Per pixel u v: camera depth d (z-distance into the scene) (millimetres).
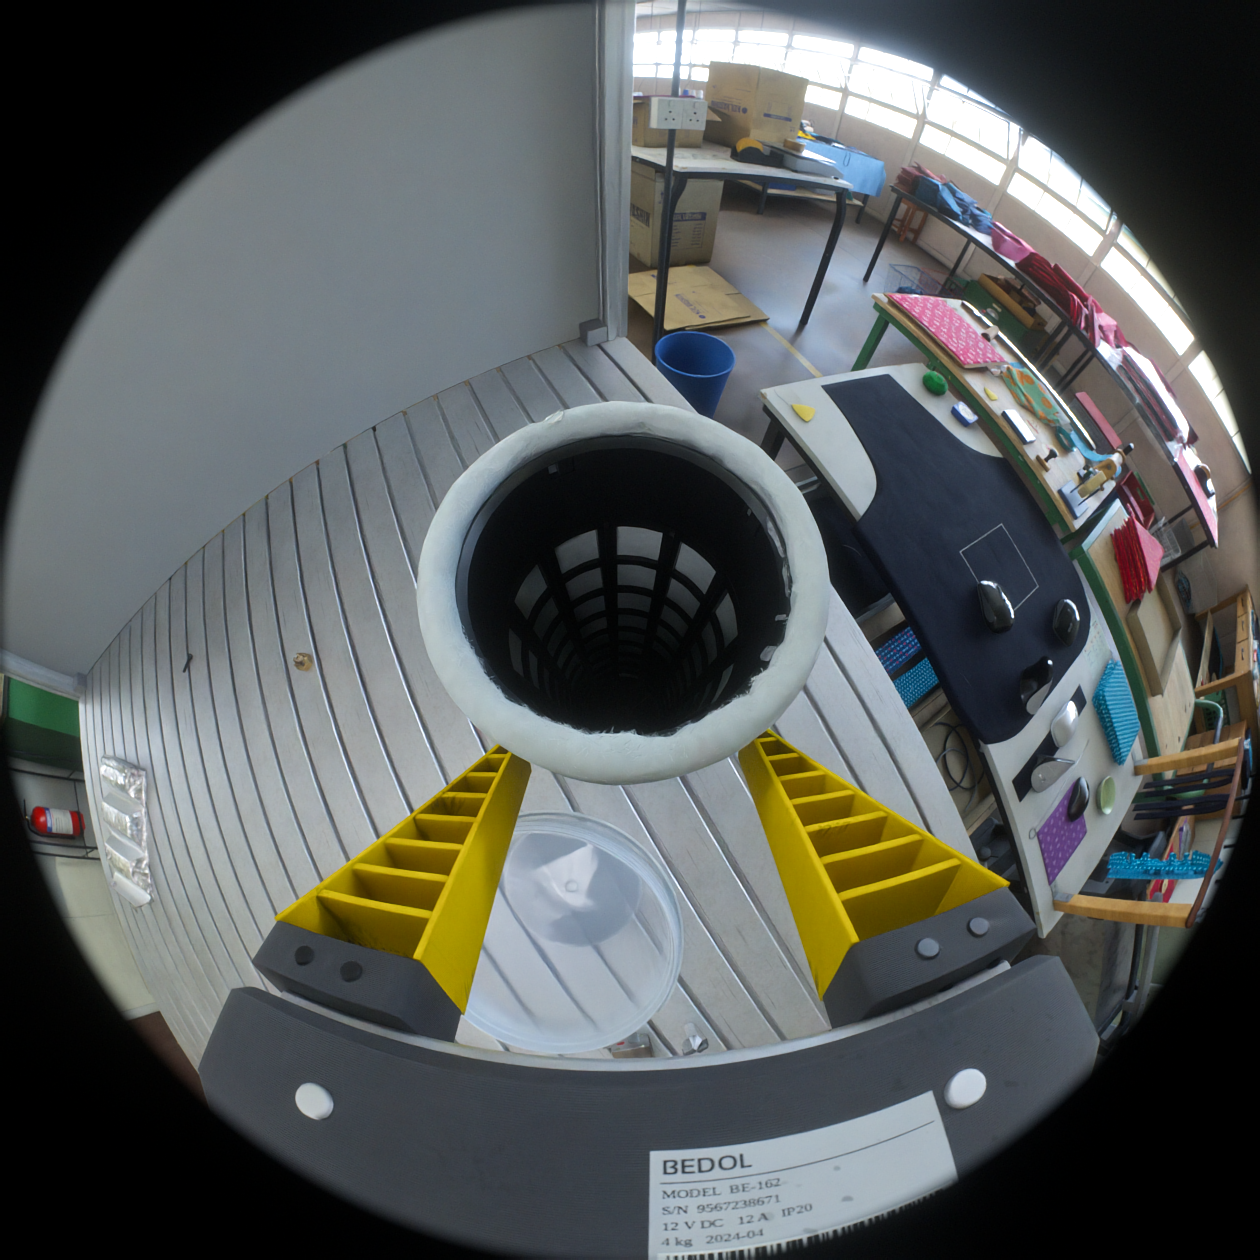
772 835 101
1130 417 1740
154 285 159
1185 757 362
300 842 417
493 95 209
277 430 493
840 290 2181
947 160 1663
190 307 230
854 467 710
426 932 59
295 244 270
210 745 443
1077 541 1635
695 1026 370
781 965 395
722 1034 374
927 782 462
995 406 771
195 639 492
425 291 453
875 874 74
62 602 308
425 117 204
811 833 82
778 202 2833
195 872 379
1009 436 756
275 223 225
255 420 449
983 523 691
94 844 838
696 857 438
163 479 385
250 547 543
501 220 404
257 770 440
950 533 677
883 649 1068
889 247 2676
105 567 375
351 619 510
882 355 1946
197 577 526
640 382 642
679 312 1884
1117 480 1902
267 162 140
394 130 202
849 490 693
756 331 1922
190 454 399
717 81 811
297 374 440
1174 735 527
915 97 1144
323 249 303
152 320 194
